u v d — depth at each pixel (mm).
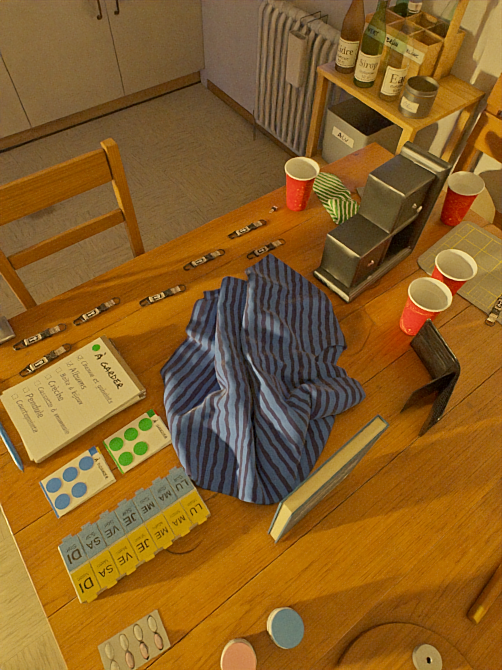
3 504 698
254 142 2468
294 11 1757
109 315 901
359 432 531
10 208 997
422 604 886
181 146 2432
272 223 1058
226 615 625
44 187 1011
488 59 1362
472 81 1433
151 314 905
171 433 746
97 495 709
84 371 803
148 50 2393
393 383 832
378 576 656
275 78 2000
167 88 2688
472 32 1361
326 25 1681
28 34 2013
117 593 636
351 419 791
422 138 1690
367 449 579
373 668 813
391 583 652
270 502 700
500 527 968
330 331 884
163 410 791
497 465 752
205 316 881
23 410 760
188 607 629
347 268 896
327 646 608
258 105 2223
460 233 1051
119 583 643
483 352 874
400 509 709
